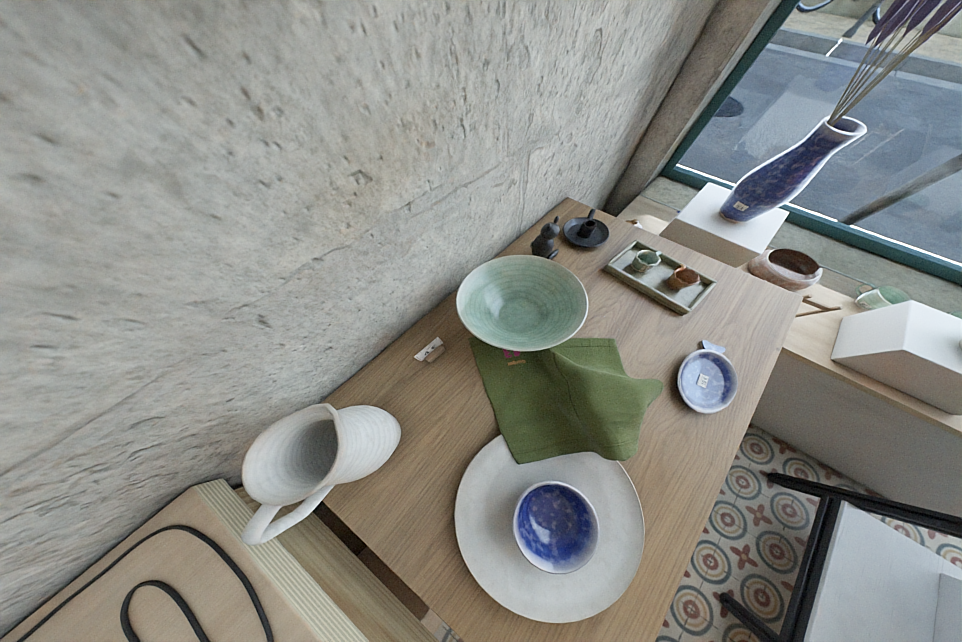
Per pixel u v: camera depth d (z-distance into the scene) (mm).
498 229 437
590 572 282
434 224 301
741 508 930
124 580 247
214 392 228
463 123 237
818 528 754
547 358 369
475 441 350
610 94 414
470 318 362
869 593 659
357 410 287
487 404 372
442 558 295
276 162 153
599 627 271
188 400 215
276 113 139
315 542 359
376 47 153
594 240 511
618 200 943
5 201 99
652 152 756
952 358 500
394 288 323
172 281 153
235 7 109
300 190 173
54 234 112
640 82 471
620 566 281
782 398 819
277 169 156
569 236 515
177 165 125
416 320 430
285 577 259
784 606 815
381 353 405
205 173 134
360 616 309
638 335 426
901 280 733
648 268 458
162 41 102
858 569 680
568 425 336
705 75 575
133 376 173
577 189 610
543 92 292
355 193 203
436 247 332
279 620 236
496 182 340
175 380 197
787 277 666
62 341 136
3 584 203
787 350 634
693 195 888
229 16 109
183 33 104
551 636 268
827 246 789
